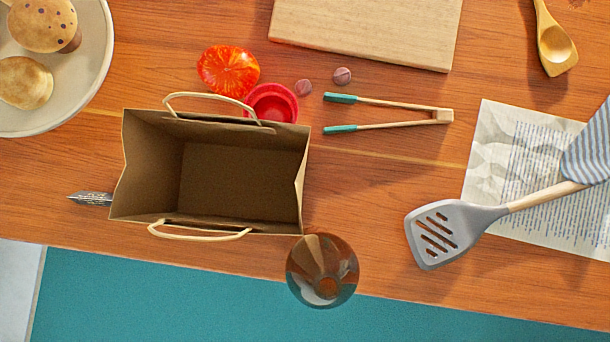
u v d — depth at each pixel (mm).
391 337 1603
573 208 722
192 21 745
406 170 727
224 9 746
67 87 636
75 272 1622
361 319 1608
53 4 573
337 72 722
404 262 717
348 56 740
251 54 695
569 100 735
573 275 715
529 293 713
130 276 1620
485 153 729
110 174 728
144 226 722
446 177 726
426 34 724
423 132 731
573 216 721
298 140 589
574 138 727
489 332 1604
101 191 726
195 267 718
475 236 714
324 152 730
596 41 741
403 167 728
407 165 728
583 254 717
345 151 730
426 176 726
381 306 1611
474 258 717
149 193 575
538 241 719
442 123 725
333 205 724
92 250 720
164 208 650
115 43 743
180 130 606
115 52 742
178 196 723
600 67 738
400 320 1607
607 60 739
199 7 747
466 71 738
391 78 738
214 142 710
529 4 746
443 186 725
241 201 723
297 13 727
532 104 734
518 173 726
